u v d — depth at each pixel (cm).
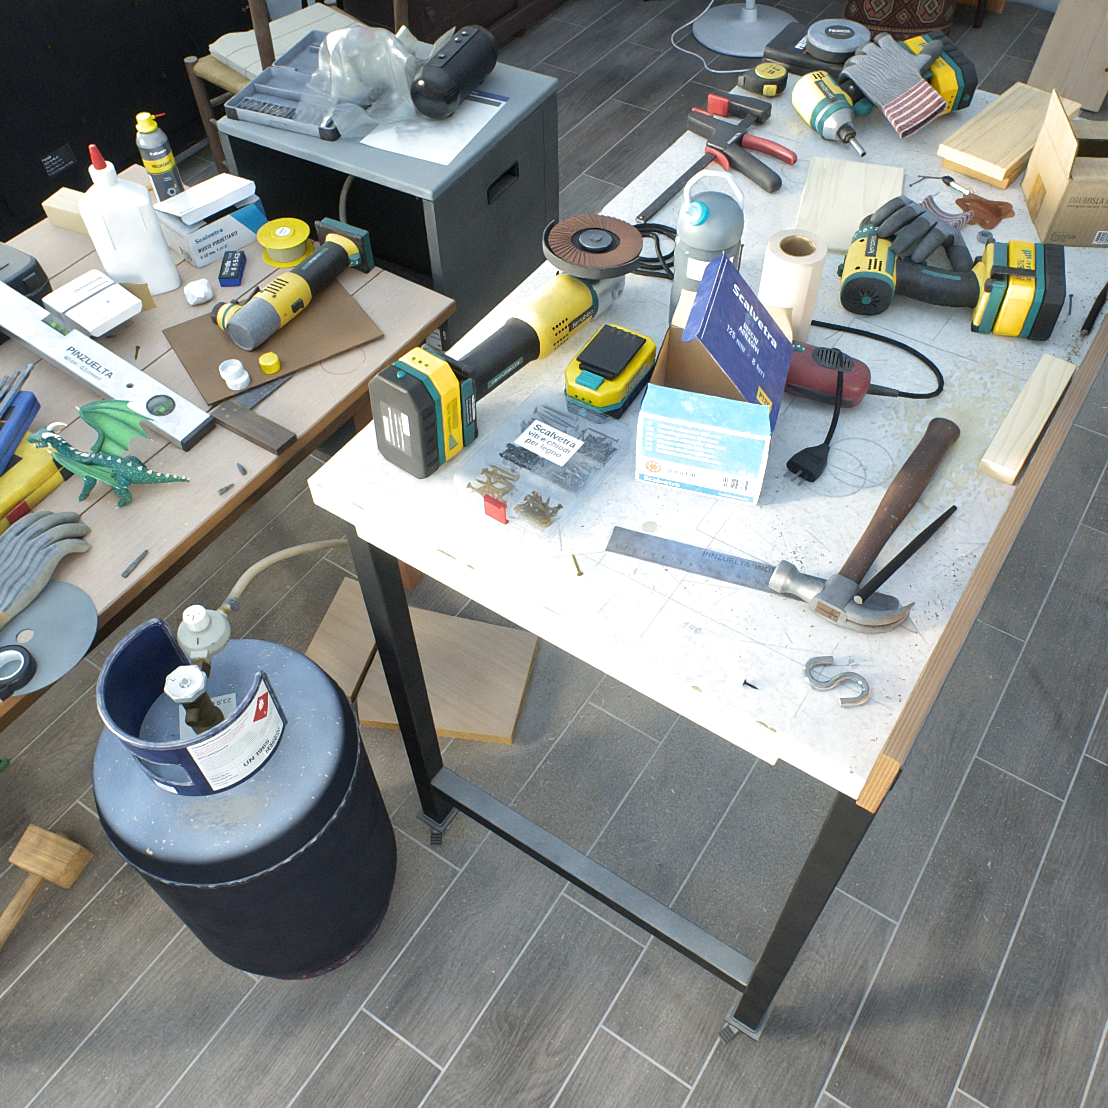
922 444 112.6
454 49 175.3
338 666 208.4
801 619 101.2
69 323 162.5
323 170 209.0
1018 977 172.1
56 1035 168.3
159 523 142.7
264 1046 166.9
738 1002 164.5
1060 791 192.7
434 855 186.5
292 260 179.1
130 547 140.1
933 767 196.0
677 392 100.4
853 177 147.6
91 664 212.9
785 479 112.8
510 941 176.8
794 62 166.6
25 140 273.0
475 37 179.1
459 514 110.3
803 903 119.2
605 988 171.8
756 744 97.0
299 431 153.6
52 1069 165.1
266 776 130.7
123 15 283.2
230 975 173.9
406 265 228.6
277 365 159.8
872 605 102.0
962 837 187.3
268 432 151.5
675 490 112.0
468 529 108.9
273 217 201.3
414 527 109.2
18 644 130.2
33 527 136.5
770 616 101.5
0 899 182.5
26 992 172.6
